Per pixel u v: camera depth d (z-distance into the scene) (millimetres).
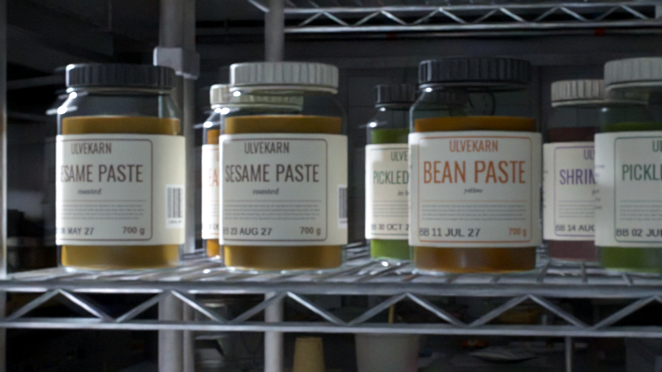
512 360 4967
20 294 6814
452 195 974
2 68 1003
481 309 8711
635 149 976
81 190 1019
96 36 8482
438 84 989
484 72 978
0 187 1001
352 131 9503
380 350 4249
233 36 9574
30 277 1022
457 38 9340
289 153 1003
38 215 8913
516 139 977
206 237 1216
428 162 986
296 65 1012
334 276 1041
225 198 1027
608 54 9180
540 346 5635
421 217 991
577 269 1244
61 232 1035
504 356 4981
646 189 972
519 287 935
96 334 7289
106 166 1013
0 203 1001
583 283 931
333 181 1020
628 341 4854
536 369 4900
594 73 9243
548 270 1249
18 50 5985
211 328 970
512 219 974
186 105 1497
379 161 1196
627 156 980
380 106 1209
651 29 9116
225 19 9639
